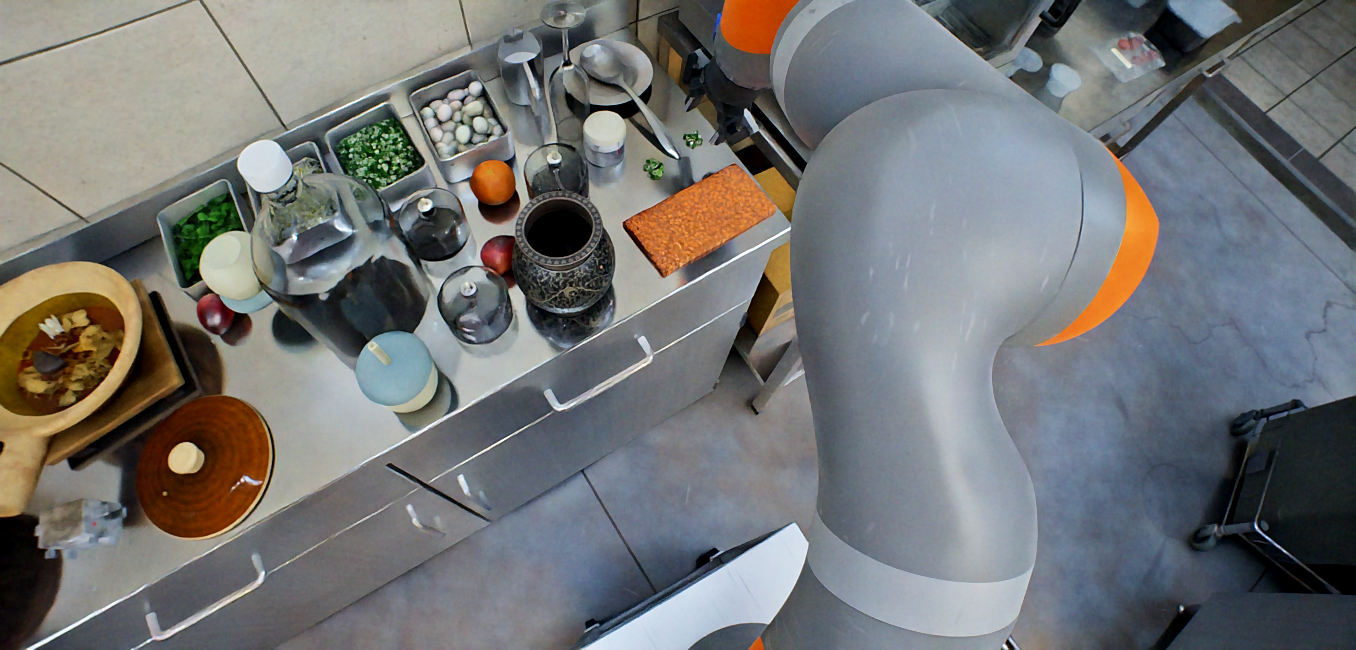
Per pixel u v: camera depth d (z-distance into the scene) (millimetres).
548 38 953
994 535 296
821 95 417
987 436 293
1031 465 1702
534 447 1092
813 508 1605
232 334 751
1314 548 1393
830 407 317
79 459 667
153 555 634
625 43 989
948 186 262
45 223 706
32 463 577
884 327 277
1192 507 1689
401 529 1043
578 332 799
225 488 656
